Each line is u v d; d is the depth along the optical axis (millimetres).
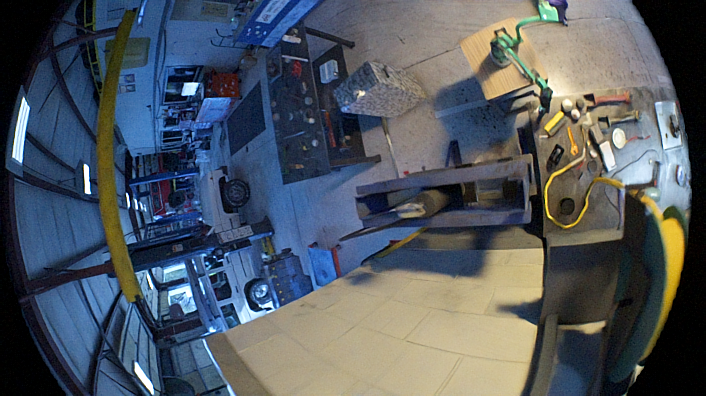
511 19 859
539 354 327
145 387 1549
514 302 601
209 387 3627
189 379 3757
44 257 980
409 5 2011
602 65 797
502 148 1763
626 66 545
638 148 415
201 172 10525
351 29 2657
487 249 1123
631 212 186
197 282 4789
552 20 469
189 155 11423
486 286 780
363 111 2069
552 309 408
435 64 2034
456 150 2088
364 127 2849
